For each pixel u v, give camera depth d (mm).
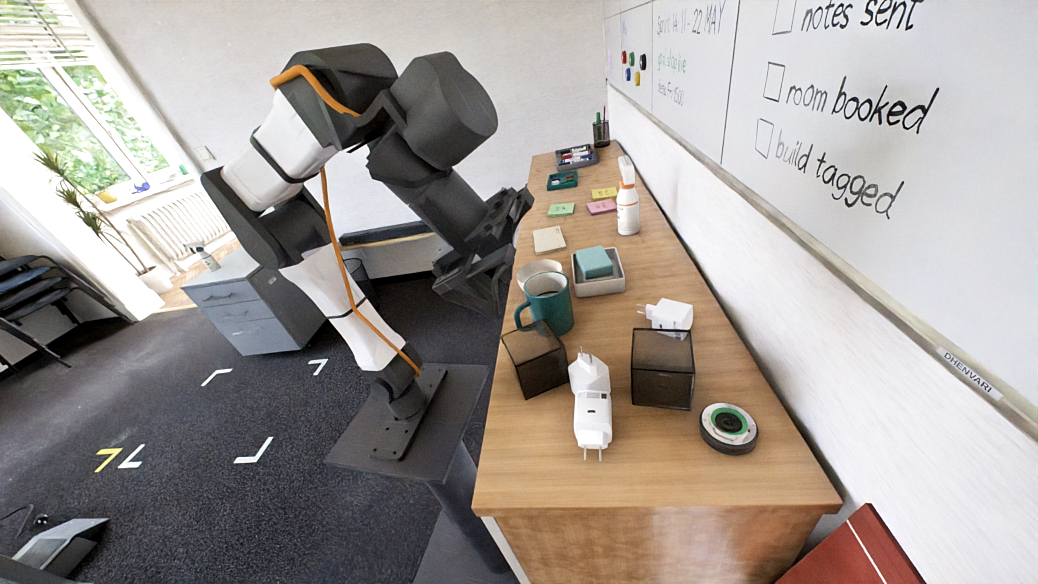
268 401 1859
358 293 518
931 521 275
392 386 556
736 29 445
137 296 3086
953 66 207
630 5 1003
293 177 367
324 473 1429
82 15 1780
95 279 2850
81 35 3596
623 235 896
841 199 307
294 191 425
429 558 1087
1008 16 180
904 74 237
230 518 1355
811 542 449
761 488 382
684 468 415
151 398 2106
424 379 709
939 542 271
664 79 772
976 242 207
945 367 230
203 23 1779
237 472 1526
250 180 388
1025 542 214
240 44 1820
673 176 846
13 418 2249
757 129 426
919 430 276
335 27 1745
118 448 1811
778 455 405
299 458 1516
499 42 1727
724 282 621
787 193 383
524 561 536
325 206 434
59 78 3398
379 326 541
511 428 509
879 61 254
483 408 1524
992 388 204
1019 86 179
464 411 635
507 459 472
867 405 326
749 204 497
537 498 423
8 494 1712
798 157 357
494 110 285
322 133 299
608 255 802
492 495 437
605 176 1273
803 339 411
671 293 675
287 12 1725
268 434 1668
